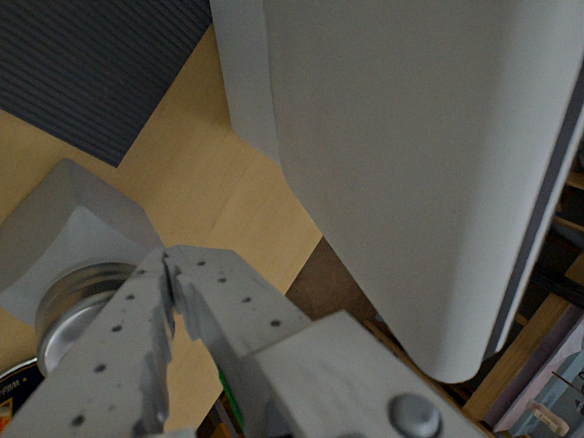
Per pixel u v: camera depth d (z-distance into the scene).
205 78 0.189
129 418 0.057
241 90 0.171
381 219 0.082
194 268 0.093
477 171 0.051
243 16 0.144
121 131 0.177
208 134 0.203
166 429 0.293
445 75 0.052
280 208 0.253
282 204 0.253
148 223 0.179
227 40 0.165
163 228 0.214
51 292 0.115
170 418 0.290
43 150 0.167
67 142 0.167
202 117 0.197
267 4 0.121
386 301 0.091
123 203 0.175
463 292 0.062
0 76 0.145
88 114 0.167
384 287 0.090
